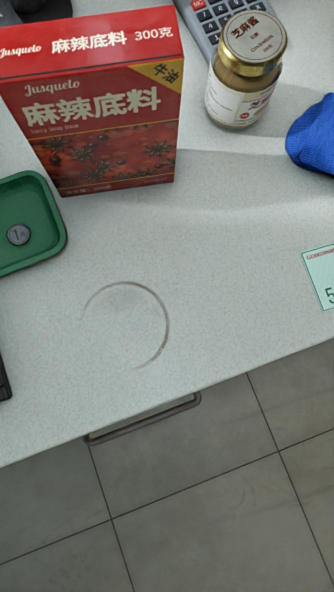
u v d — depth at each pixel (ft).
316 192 1.310
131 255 1.269
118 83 0.816
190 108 1.381
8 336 1.218
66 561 3.709
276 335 1.211
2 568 3.701
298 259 1.262
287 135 1.345
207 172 1.329
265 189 1.314
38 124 0.910
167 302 1.236
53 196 1.315
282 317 1.223
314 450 3.897
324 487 3.825
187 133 1.360
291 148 1.324
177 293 1.242
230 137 1.356
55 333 1.218
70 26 0.792
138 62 0.773
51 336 1.217
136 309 1.232
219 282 1.248
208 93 1.260
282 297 1.236
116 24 0.792
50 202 1.254
